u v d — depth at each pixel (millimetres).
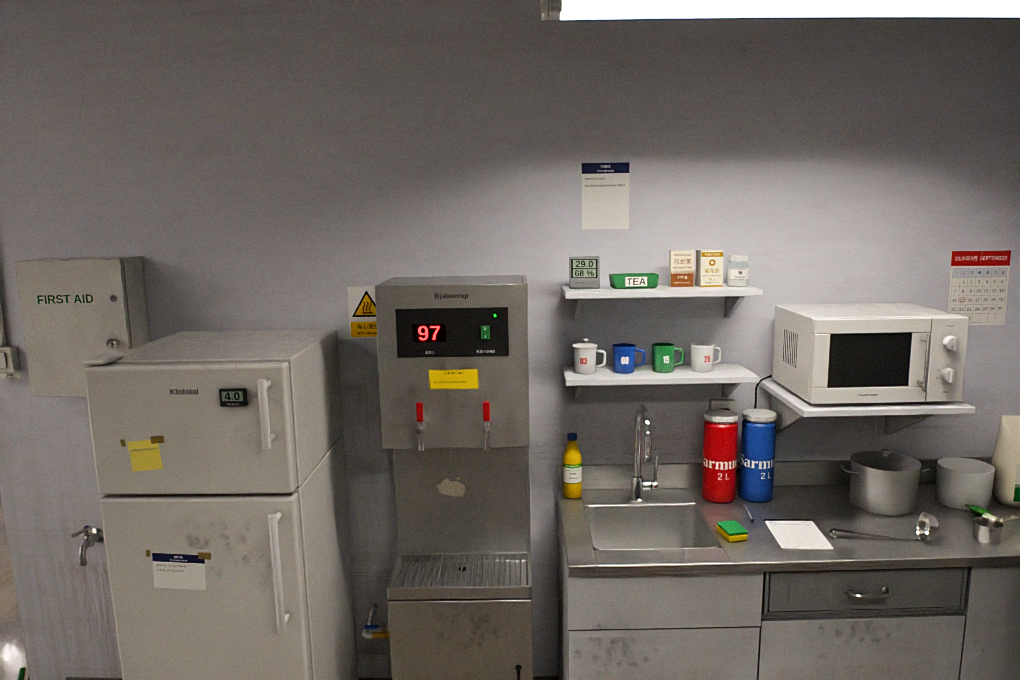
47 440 2656
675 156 2478
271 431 1991
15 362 2583
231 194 2506
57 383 2466
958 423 2627
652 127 2462
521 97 2449
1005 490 2400
